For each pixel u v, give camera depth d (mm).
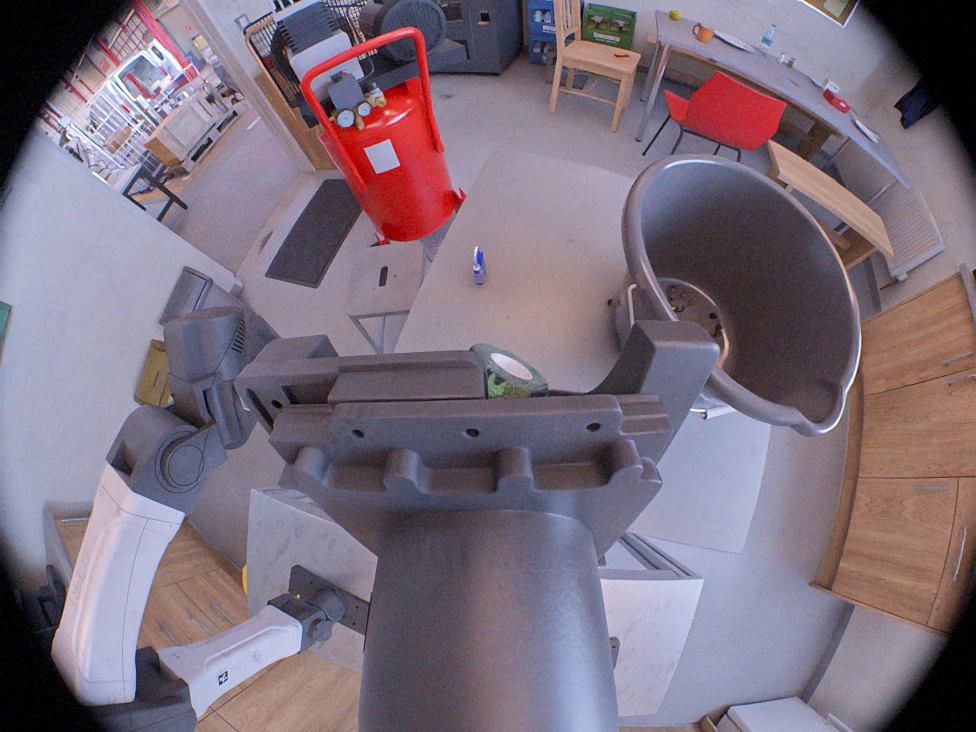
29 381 351
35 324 355
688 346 59
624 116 1578
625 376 74
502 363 182
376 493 52
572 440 50
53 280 400
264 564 443
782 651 785
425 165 897
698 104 776
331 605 380
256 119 2140
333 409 53
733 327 445
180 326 152
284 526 459
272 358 61
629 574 425
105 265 634
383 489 53
